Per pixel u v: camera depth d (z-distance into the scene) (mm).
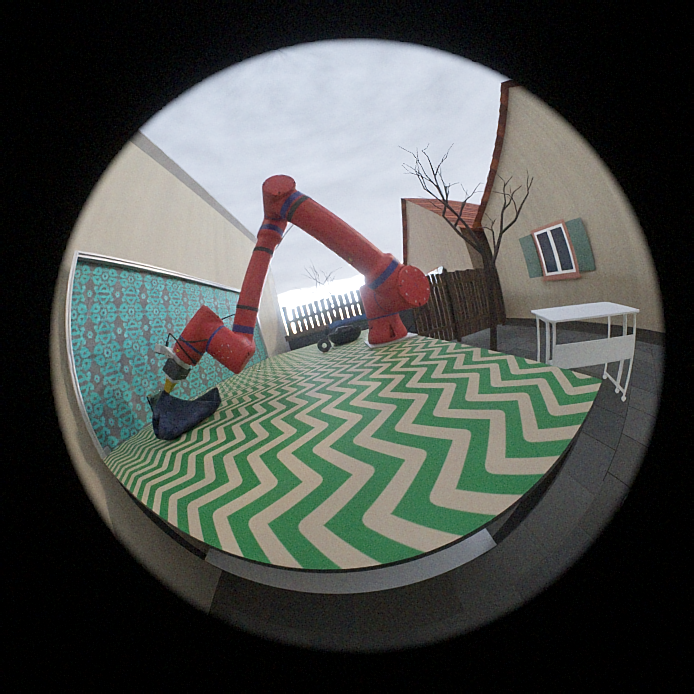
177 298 663
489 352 330
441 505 84
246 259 1794
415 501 96
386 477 131
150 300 444
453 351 420
